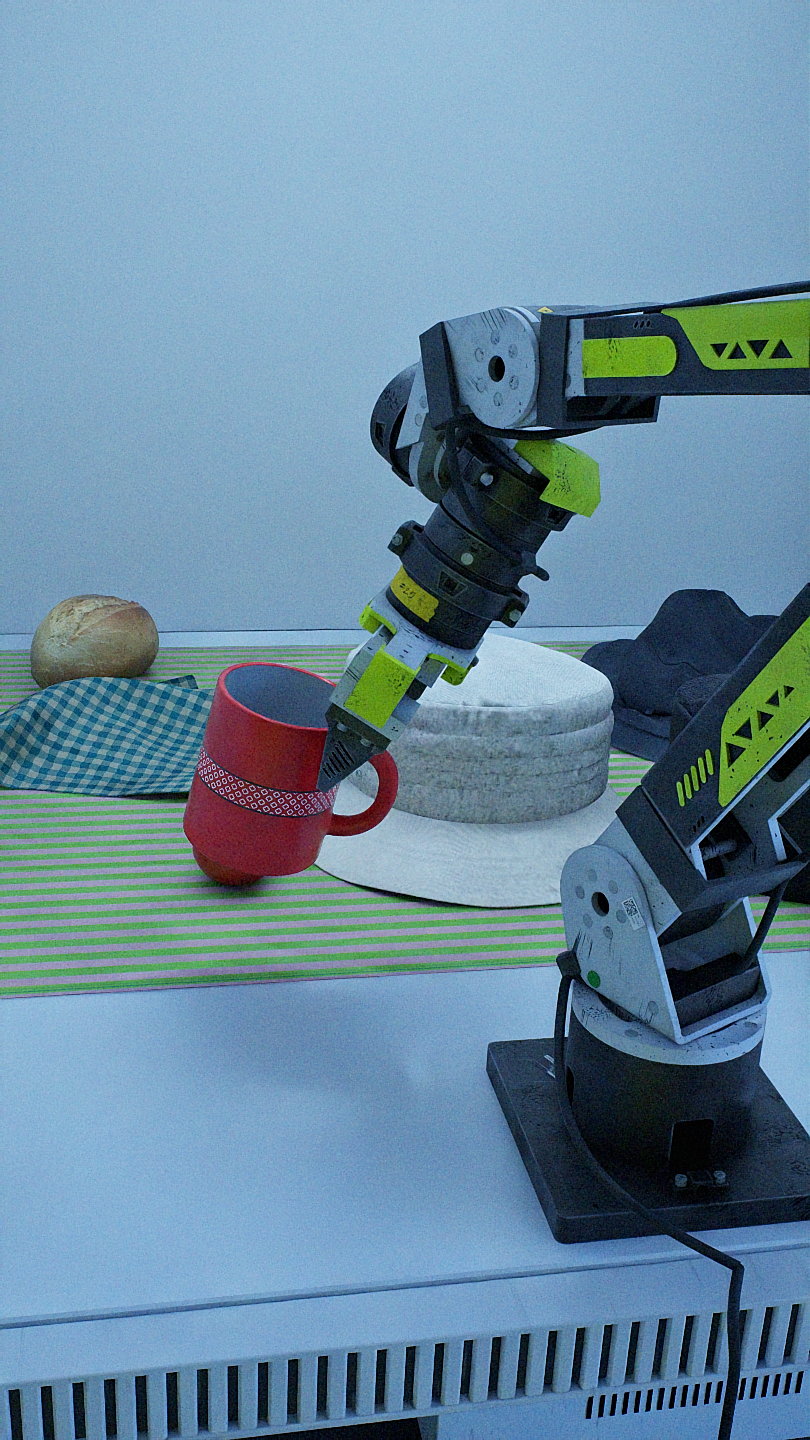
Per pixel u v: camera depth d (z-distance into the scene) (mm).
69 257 1338
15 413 1380
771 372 536
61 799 1077
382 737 700
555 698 967
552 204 1402
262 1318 599
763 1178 671
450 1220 657
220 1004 820
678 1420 1151
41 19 1263
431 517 723
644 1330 615
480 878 953
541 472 682
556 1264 633
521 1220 659
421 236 1390
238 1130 712
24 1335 585
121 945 877
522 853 968
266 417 1426
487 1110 737
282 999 828
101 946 875
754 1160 683
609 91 1374
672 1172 672
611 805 1024
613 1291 623
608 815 1013
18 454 1394
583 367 614
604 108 1379
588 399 666
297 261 1377
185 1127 713
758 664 568
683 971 691
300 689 812
